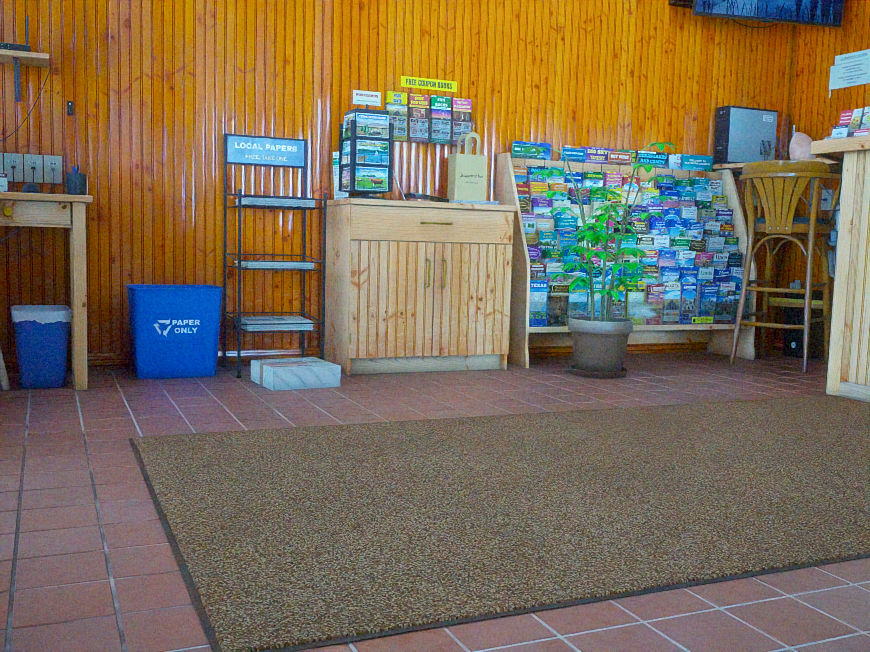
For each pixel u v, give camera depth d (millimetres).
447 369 4188
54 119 3747
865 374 3659
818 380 4223
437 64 4408
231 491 2107
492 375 4086
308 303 4273
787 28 5266
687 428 2987
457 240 4072
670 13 4925
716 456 2603
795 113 5295
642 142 4940
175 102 3933
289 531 1836
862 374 3672
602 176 4749
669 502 2122
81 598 1494
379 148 4008
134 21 3830
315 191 4228
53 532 1813
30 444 2541
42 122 3730
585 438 2791
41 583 1552
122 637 1358
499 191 4568
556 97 4694
